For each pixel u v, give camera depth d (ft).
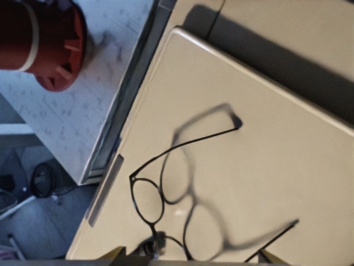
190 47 1.272
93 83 2.285
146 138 1.427
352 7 0.999
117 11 2.116
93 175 2.509
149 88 1.408
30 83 2.777
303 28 1.081
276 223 1.083
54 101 2.577
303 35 1.081
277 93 1.068
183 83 1.297
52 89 2.528
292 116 1.041
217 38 1.274
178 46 1.307
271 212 1.092
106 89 2.205
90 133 2.321
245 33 1.203
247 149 1.137
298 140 1.032
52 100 2.593
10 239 8.430
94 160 2.397
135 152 1.471
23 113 2.859
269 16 1.148
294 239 1.051
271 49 1.145
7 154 8.618
